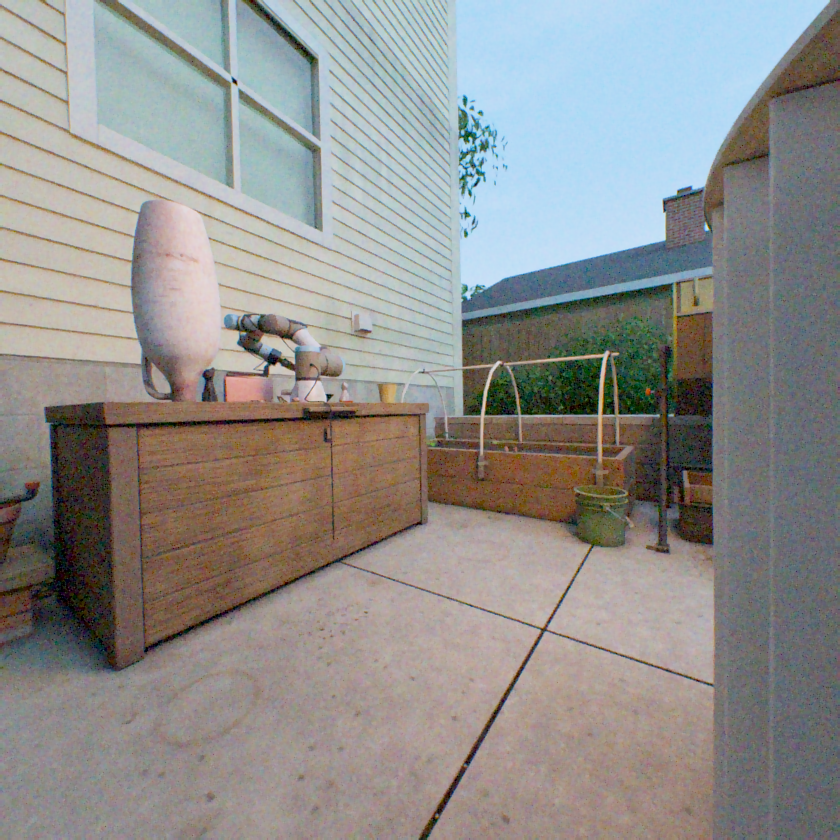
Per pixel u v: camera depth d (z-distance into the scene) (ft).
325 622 2.937
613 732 1.902
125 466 2.453
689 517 4.472
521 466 5.666
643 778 1.665
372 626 2.871
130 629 2.471
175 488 2.715
